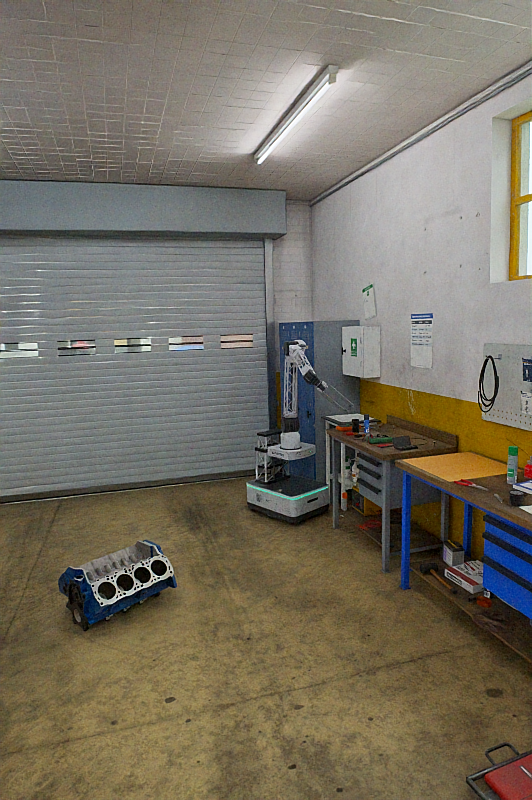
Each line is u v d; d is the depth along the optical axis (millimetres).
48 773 1995
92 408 5414
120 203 4906
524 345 2935
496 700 2325
